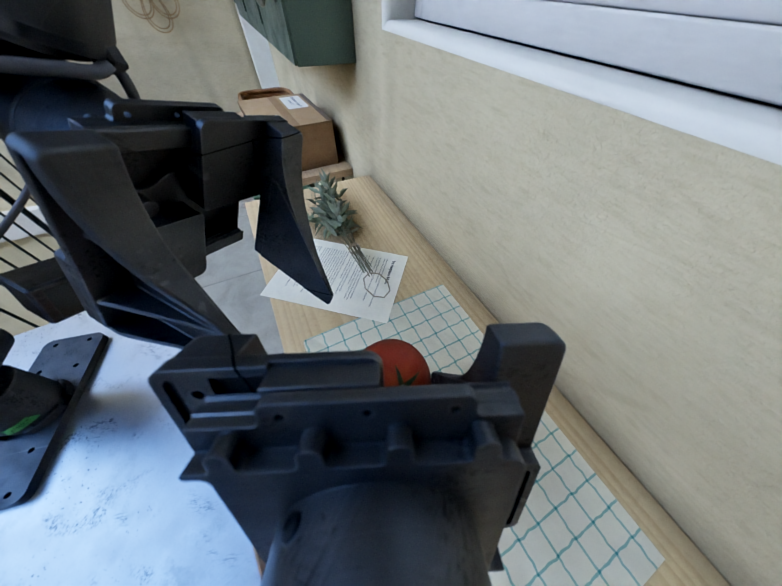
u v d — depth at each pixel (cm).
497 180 29.7
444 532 5.6
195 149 12.7
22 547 23.9
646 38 18.9
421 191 45.6
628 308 22.0
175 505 26.1
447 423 6.0
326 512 5.7
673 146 16.3
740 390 17.5
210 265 157.6
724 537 21.6
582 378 28.8
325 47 46.5
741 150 14.1
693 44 17.1
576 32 22.3
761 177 13.8
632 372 23.6
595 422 29.3
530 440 9.5
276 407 5.5
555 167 23.3
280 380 6.3
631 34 19.5
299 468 5.7
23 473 26.6
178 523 25.3
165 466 28.1
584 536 23.9
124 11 165.9
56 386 30.5
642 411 24.0
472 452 5.9
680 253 17.8
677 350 19.9
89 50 12.6
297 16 42.3
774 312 15.0
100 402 31.9
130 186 9.5
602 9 20.4
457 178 35.8
